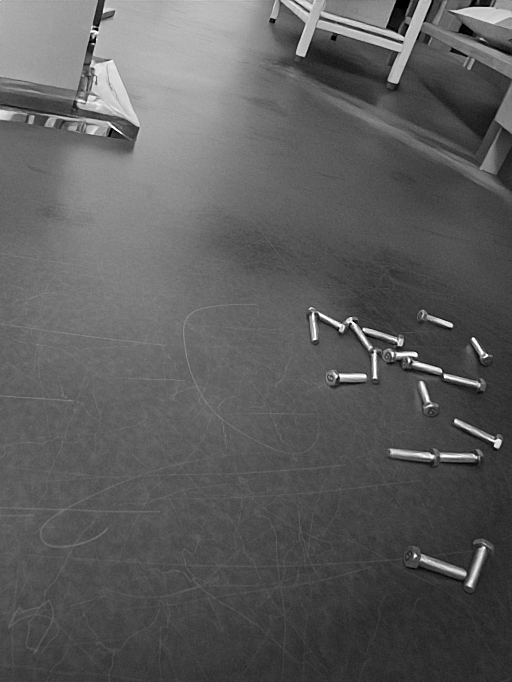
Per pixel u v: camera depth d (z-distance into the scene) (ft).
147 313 1.311
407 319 1.541
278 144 2.742
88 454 0.919
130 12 5.562
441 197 2.611
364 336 1.384
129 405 1.041
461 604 0.779
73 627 0.659
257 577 0.776
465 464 1.068
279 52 5.503
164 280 1.452
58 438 0.935
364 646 0.700
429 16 12.472
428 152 3.343
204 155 2.358
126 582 0.731
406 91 5.316
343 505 0.926
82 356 1.132
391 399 1.214
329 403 1.163
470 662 0.694
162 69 3.610
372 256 1.858
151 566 0.761
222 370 1.188
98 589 0.714
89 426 0.974
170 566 0.767
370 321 1.491
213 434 1.020
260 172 2.332
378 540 0.870
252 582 0.767
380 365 1.321
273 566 0.797
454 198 2.647
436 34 5.186
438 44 12.252
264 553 0.815
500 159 3.222
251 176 2.266
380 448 1.069
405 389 1.256
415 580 0.810
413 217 2.280
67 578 0.718
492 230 2.368
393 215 2.247
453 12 5.914
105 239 1.568
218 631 0.691
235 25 6.609
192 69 3.822
